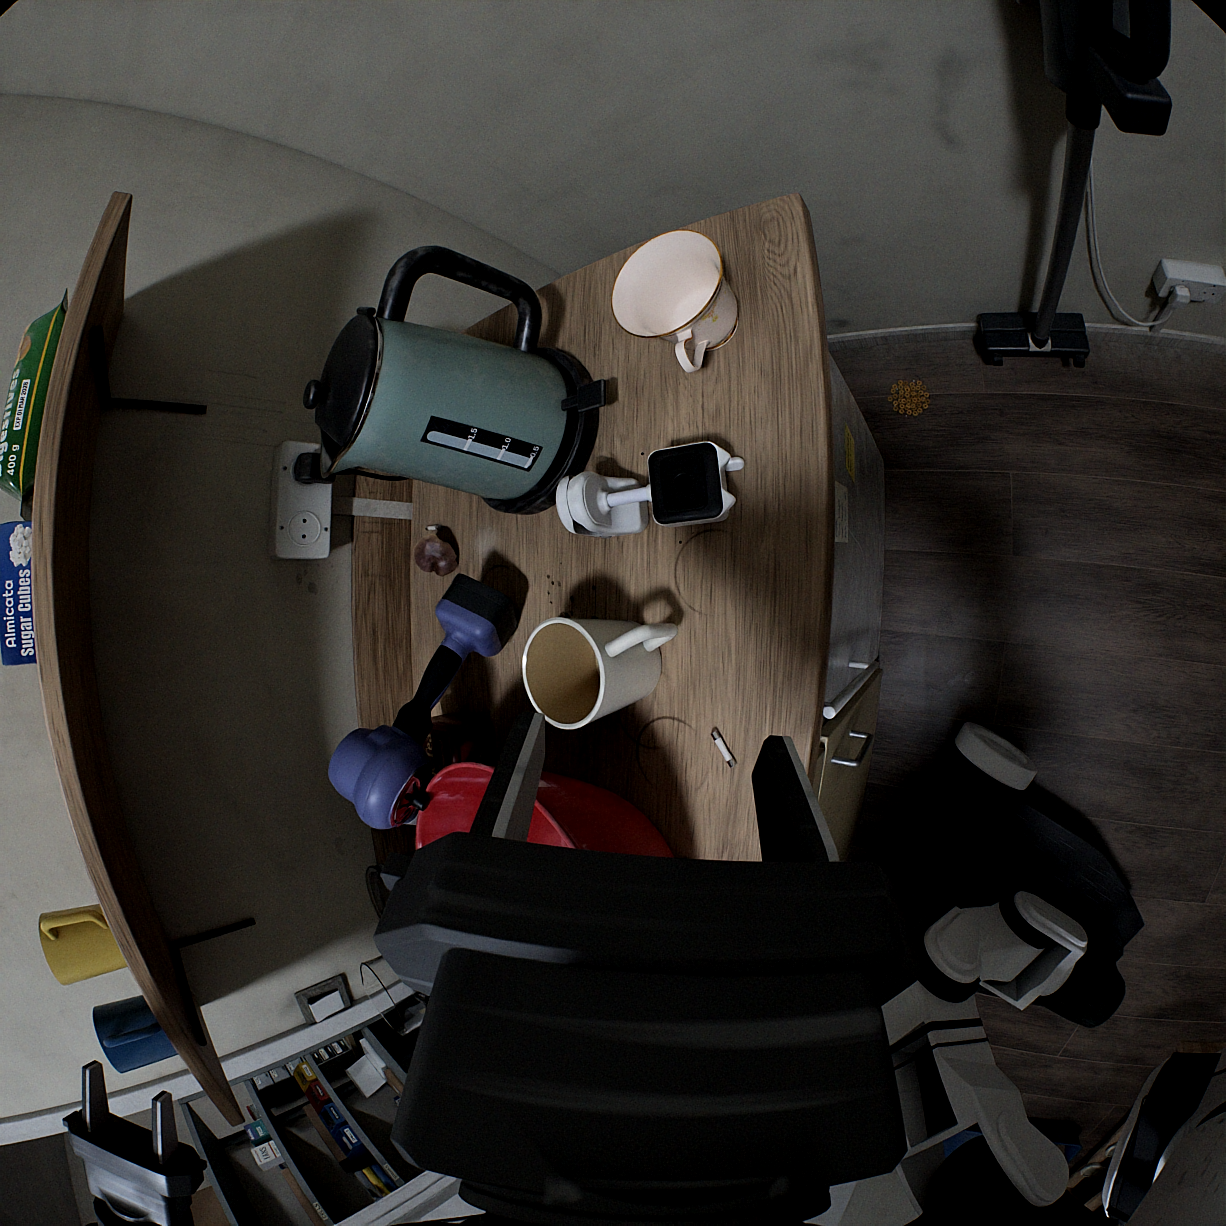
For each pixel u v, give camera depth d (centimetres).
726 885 8.4
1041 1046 69.9
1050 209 35.6
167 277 32.2
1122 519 64.9
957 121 28.5
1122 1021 55.5
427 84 32.2
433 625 63.0
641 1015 6.4
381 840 64.8
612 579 43.5
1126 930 52.7
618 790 45.1
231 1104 26.3
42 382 19.3
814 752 34.4
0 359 19.3
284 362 47.3
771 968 7.0
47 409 17.0
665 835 42.0
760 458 33.8
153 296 31.8
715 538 36.9
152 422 36.2
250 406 45.3
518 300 36.7
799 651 33.4
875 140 37.1
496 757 56.6
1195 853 51.5
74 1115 10.5
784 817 12.1
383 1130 129.1
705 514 31.8
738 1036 6.0
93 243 15.3
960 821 76.8
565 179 53.8
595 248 72.9
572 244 71.6
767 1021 6.2
